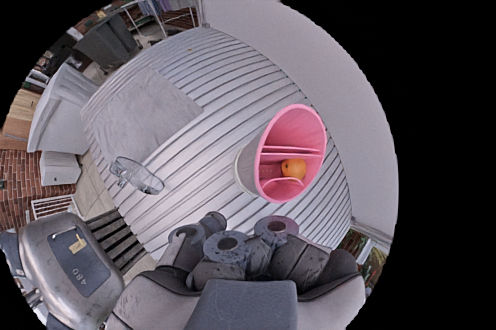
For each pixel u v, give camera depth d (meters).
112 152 0.347
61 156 0.869
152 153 0.331
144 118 0.325
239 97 0.293
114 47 0.571
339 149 0.238
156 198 0.341
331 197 0.281
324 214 0.282
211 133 0.310
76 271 0.165
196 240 0.075
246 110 0.292
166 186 0.335
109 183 0.357
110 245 0.374
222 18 0.161
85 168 1.182
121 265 0.351
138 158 0.337
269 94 0.285
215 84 0.294
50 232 0.155
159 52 0.296
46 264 0.096
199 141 0.315
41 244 0.110
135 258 0.440
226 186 0.329
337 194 0.267
